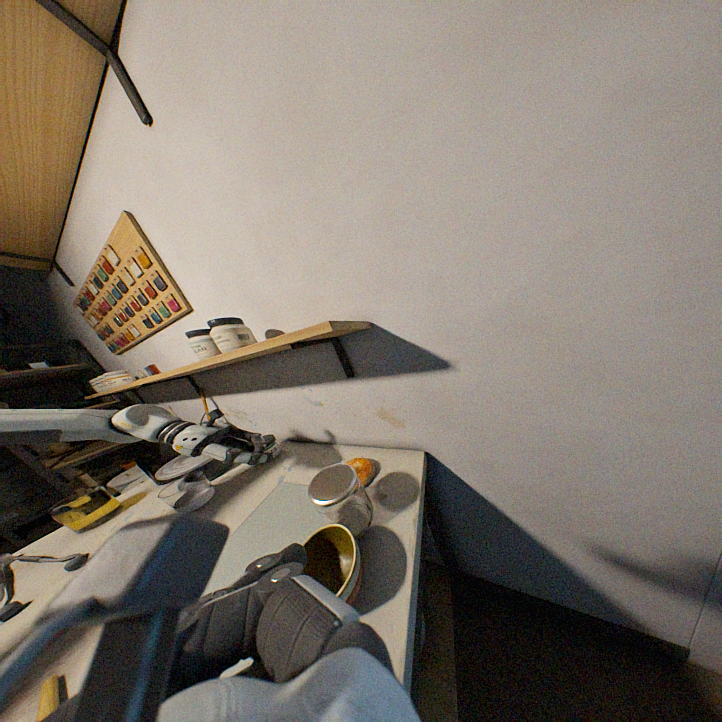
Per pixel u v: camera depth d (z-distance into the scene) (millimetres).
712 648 405
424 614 510
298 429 645
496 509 466
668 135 182
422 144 247
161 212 462
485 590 629
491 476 429
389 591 224
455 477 471
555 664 482
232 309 514
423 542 355
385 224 300
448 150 240
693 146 180
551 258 247
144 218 492
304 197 327
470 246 272
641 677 443
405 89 232
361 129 263
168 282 545
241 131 320
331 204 316
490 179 238
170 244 497
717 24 155
